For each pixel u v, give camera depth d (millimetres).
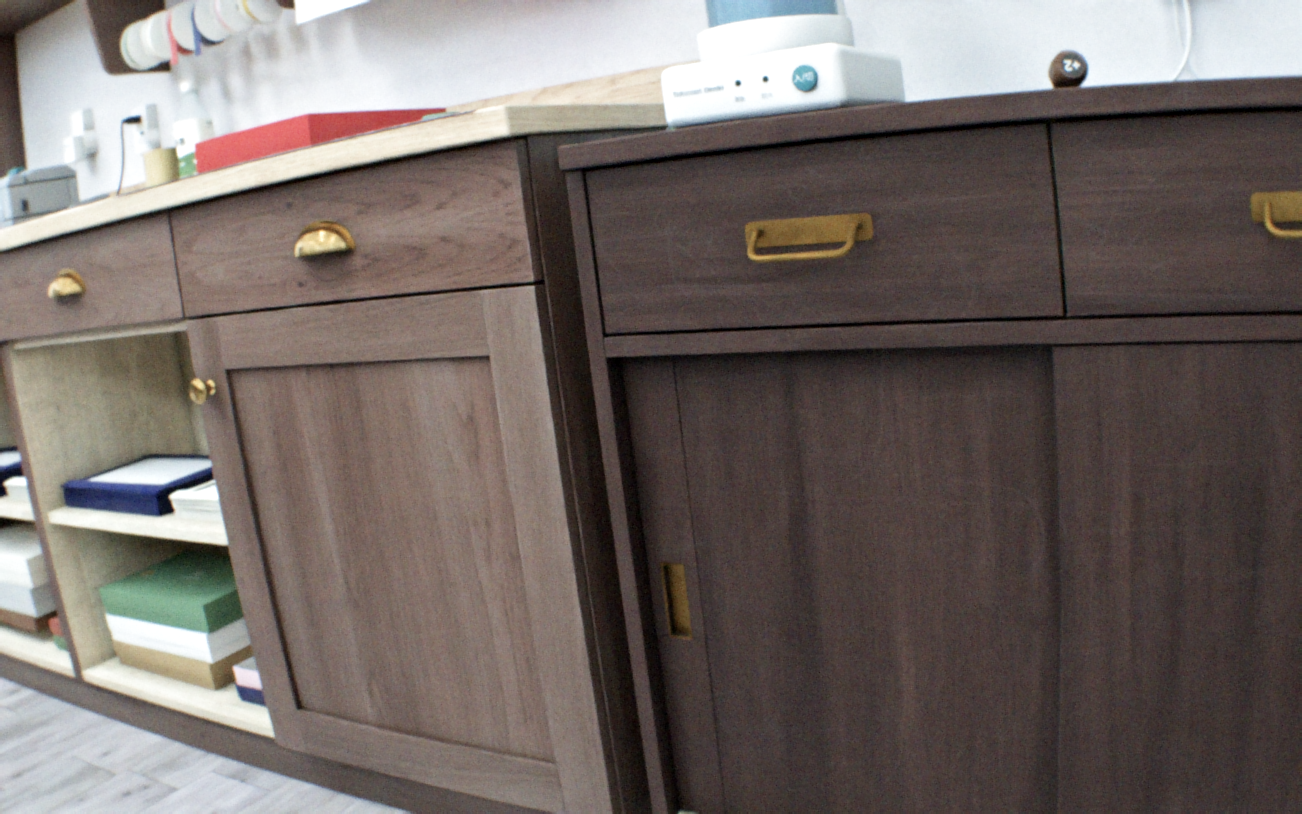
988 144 944
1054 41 1289
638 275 1143
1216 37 1188
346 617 1478
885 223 1007
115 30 1924
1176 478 928
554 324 1226
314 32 1848
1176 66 1222
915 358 1048
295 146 1405
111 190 2222
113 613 1913
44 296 1678
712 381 1158
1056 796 1071
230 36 1951
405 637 1430
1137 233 898
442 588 1376
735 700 1234
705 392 1165
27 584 2064
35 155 2353
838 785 1194
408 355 1306
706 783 1280
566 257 1245
